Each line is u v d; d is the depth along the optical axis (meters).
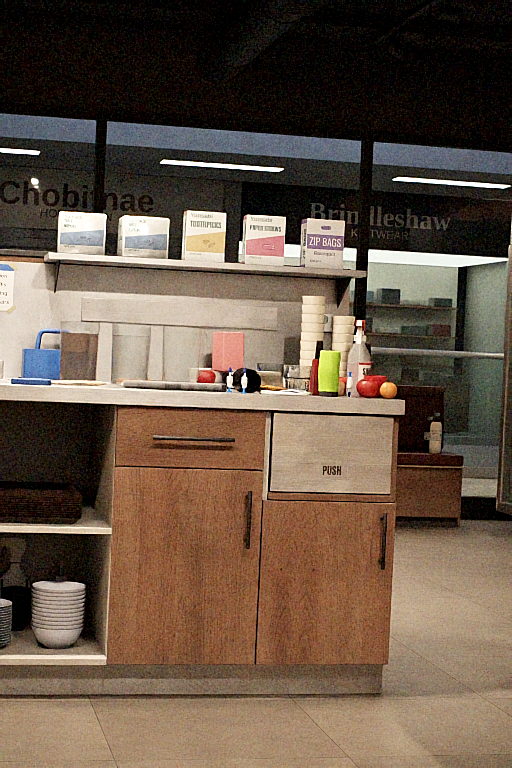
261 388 4.450
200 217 4.744
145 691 4.295
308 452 4.316
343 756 3.725
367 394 4.362
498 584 6.735
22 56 8.797
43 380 4.150
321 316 4.635
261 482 4.286
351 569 4.352
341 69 9.214
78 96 8.876
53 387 4.130
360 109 9.249
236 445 4.267
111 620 4.207
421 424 9.267
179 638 4.250
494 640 5.373
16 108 8.810
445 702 4.364
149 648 4.232
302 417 4.309
